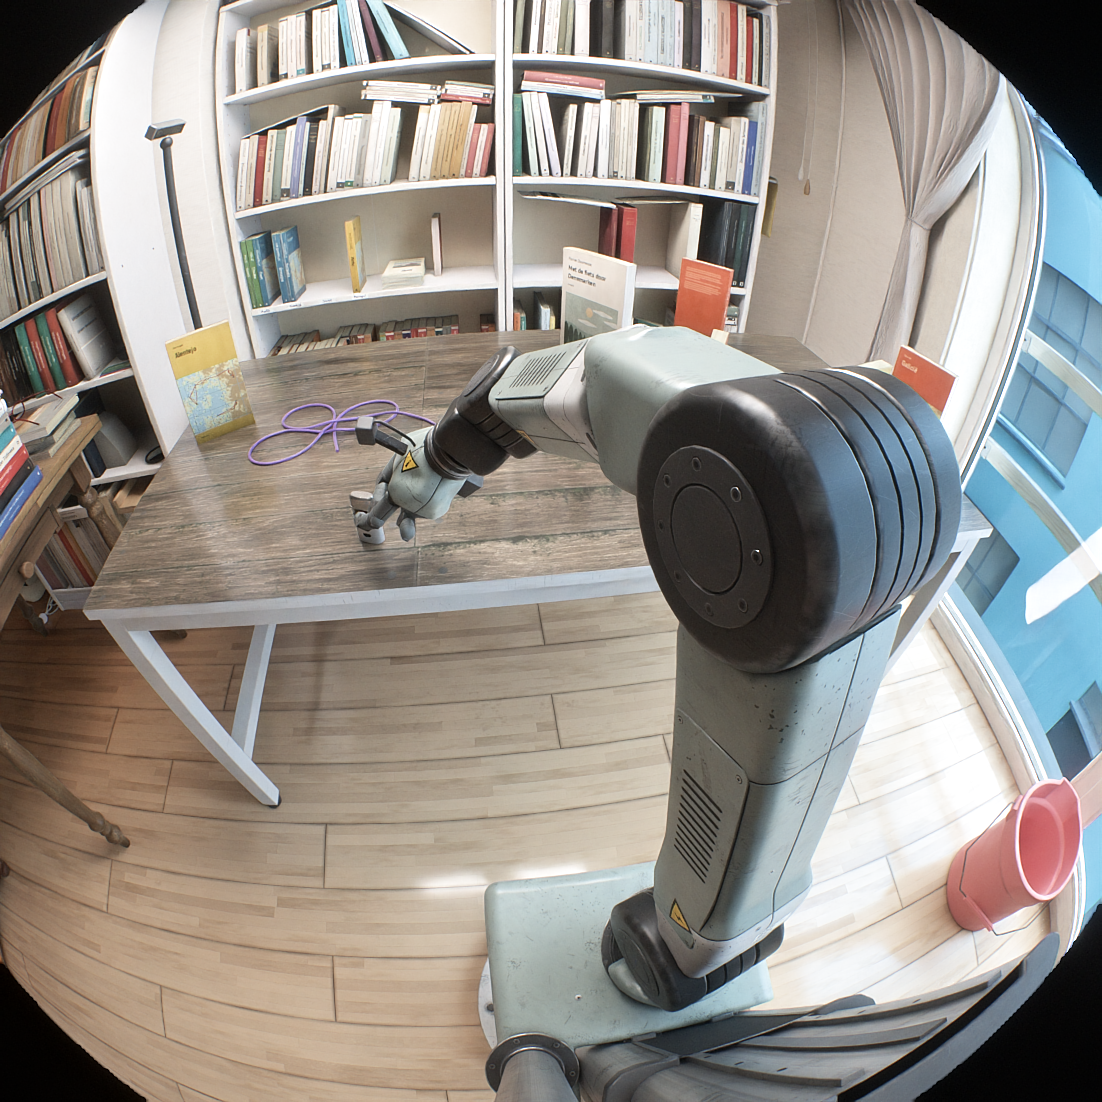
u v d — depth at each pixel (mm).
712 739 216
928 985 656
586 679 1354
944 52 451
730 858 223
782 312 1702
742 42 872
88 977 604
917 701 1251
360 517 584
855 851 968
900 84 743
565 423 278
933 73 573
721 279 1009
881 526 134
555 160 1127
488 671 1370
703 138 1096
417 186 1132
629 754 1198
